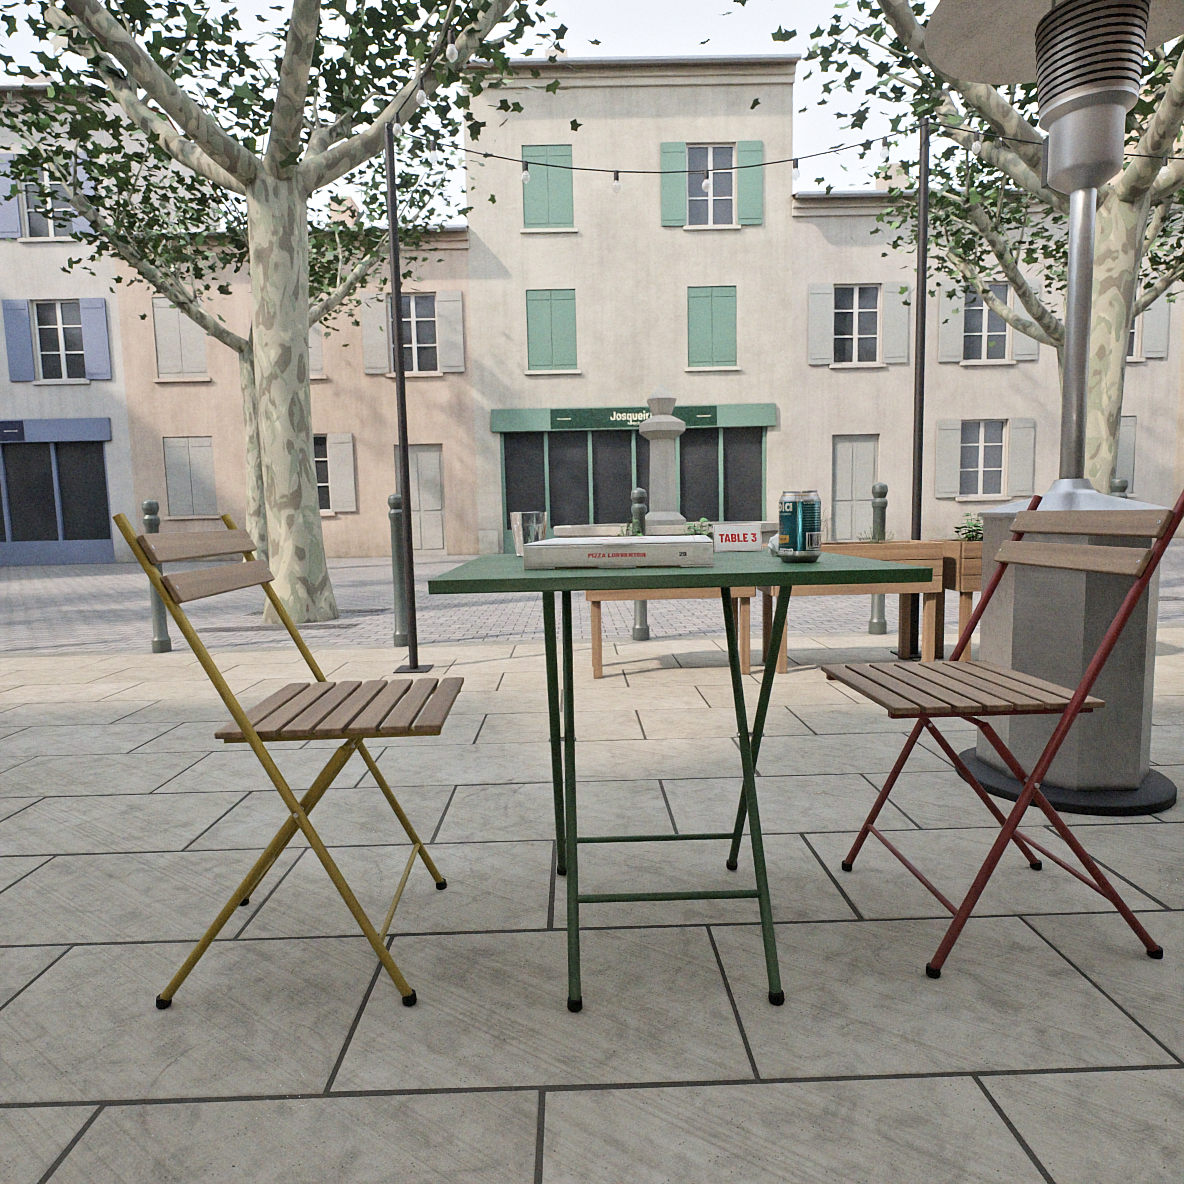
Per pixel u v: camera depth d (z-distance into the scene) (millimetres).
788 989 1273
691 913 1523
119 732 2944
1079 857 1314
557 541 1297
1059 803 1976
